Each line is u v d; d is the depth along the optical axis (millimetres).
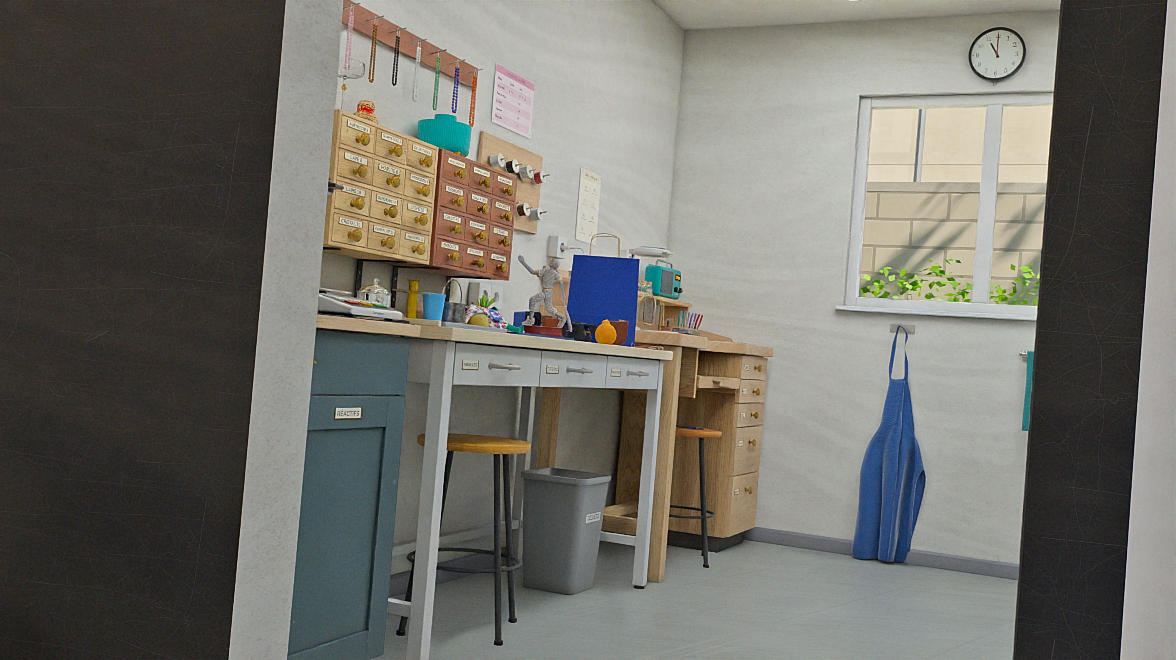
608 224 4990
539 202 4375
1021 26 5031
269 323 1517
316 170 1585
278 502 1558
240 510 1493
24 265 1684
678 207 5657
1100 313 1078
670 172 5645
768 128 5485
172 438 1548
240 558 1496
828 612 3914
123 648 1565
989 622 3974
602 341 3634
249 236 1511
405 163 3194
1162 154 1063
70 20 1670
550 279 3620
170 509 1543
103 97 1635
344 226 2958
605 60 4847
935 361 5106
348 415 2448
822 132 5375
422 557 2724
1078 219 1090
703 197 5605
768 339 5431
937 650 3489
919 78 5201
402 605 2746
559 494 3852
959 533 5027
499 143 4025
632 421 5164
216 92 1548
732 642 3371
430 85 3632
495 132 4030
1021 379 4953
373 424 2536
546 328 3614
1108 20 1089
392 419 2603
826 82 5379
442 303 3236
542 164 4377
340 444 2443
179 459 1541
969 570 4992
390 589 3594
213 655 1499
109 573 1583
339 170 2924
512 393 4275
